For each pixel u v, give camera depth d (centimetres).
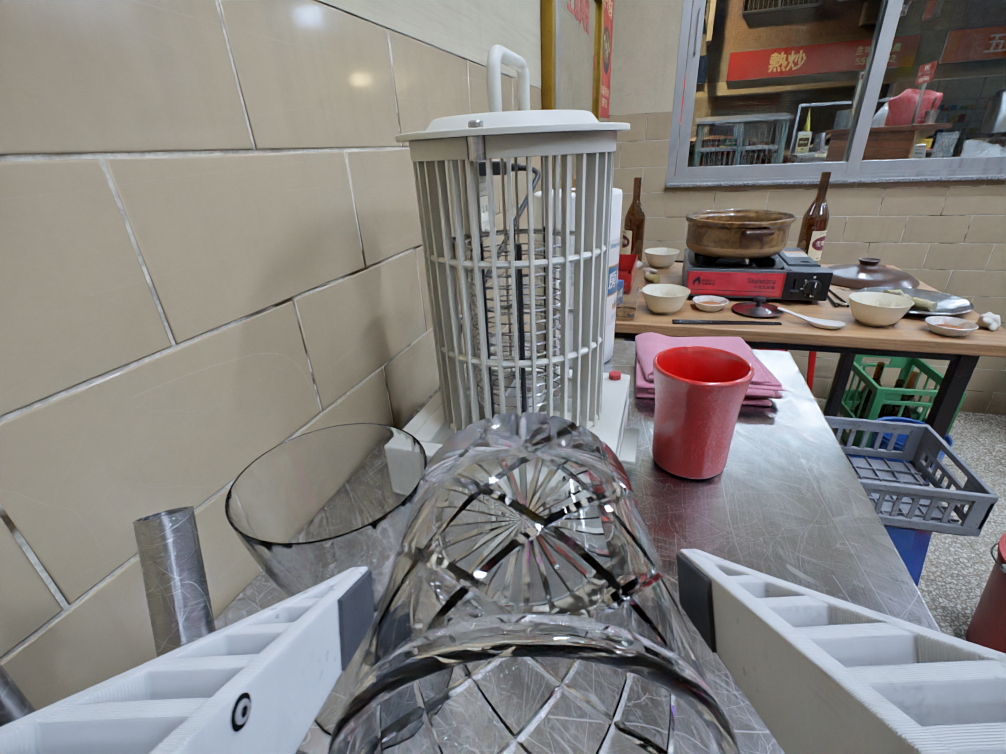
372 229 45.5
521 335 37.4
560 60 103.9
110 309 24.4
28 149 20.7
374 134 44.3
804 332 102.2
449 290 34.7
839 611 7.6
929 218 181.3
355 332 44.5
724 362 42.9
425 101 52.7
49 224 21.6
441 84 55.8
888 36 166.0
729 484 41.8
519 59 33.9
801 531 36.5
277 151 33.8
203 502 30.7
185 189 27.5
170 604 19.7
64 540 23.4
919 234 184.3
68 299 22.6
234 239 31.0
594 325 37.7
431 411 45.5
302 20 34.7
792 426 49.7
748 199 196.6
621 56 188.4
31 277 21.2
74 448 23.4
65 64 21.6
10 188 20.2
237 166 30.7
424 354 58.3
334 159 39.4
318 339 39.6
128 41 24.0
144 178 25.3
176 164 26.9
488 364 35.8
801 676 6.3
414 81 50.1
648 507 39.7
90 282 23.4
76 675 24.5
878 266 136.2
